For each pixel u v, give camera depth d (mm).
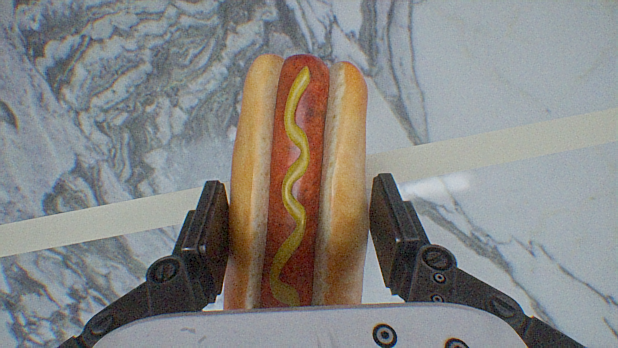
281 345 65
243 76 168
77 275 176
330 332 67
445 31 165
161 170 172
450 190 171
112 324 89
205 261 108
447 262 100
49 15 167
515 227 172
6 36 168
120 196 173
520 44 165
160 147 171
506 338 65
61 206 174
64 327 178
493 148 169
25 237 175
